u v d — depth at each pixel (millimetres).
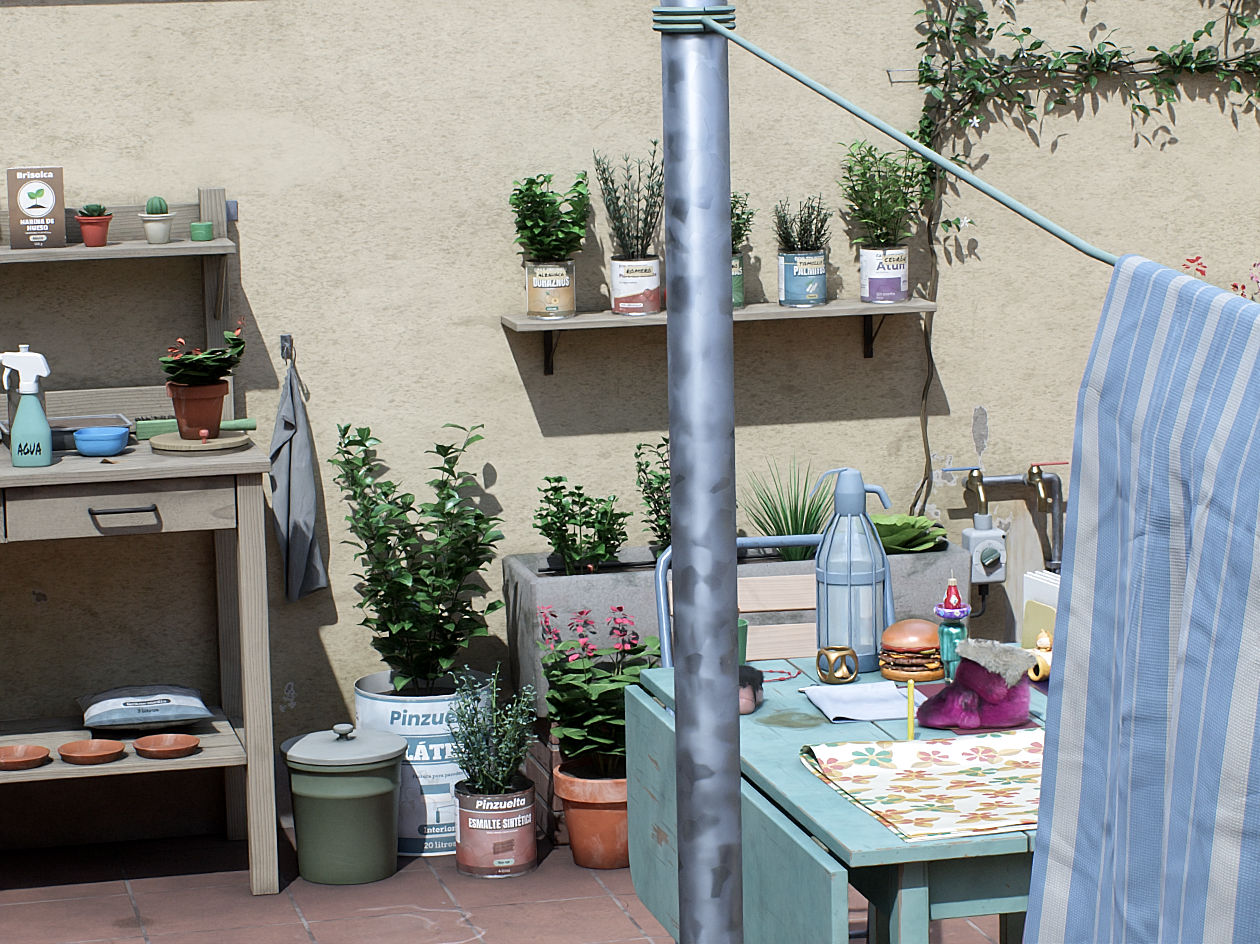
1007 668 4818
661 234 7305
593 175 7252
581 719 6963
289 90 7077
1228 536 1303
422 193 7173
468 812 6878
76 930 6585
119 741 6895
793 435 7440
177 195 7055
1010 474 7569
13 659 7117
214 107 7046
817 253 7248
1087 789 1482
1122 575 1436
